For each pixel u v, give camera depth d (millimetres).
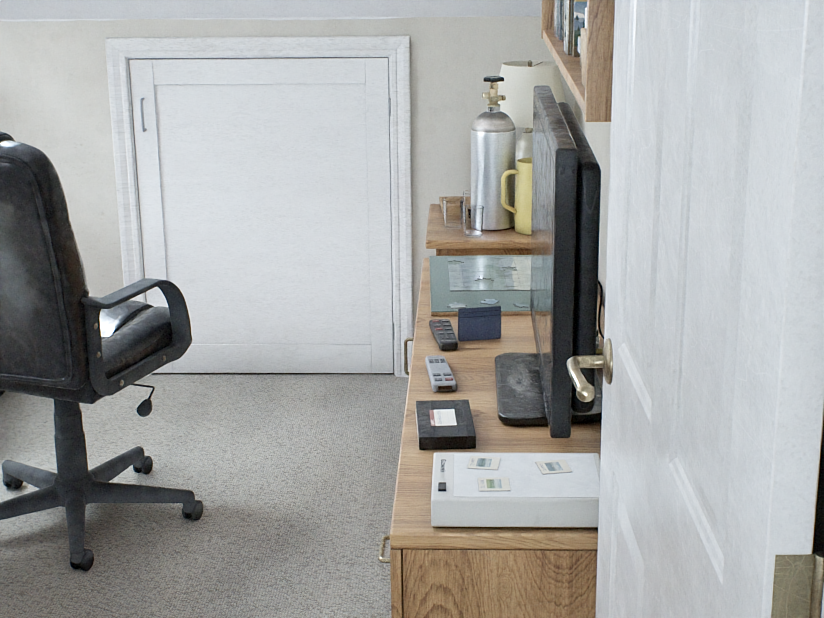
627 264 1689
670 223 1390
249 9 4280
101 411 4362
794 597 1023
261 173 4479
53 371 3134
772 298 988
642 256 1574
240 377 4659
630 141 1680
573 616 2148
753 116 1040
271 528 3539
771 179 988
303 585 3243
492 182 3979
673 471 1391
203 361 4672
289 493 3746
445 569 2131
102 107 4422
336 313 4613
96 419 4295
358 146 4442
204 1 4244
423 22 4308
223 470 3902
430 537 2116
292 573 3302
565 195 2204
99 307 3096
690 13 1278
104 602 3174
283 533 3510
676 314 1364
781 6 956
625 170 1701
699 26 1265
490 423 2554
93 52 4370
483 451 2425
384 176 4460
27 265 3042
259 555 3394
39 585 3256
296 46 4331
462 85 4362
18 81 4406
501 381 2716
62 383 3138
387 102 4388
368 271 4566
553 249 2237
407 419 2577
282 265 4570
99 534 3515
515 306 3240
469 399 2677
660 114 1458
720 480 1178
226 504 3682
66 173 4491
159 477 3859
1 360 3187
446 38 4320
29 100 4423
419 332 3092
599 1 1926
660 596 1470
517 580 2133
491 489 2139
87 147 4463
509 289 3372
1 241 3038
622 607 1760
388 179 4463
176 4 4261
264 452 4026
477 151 3973
